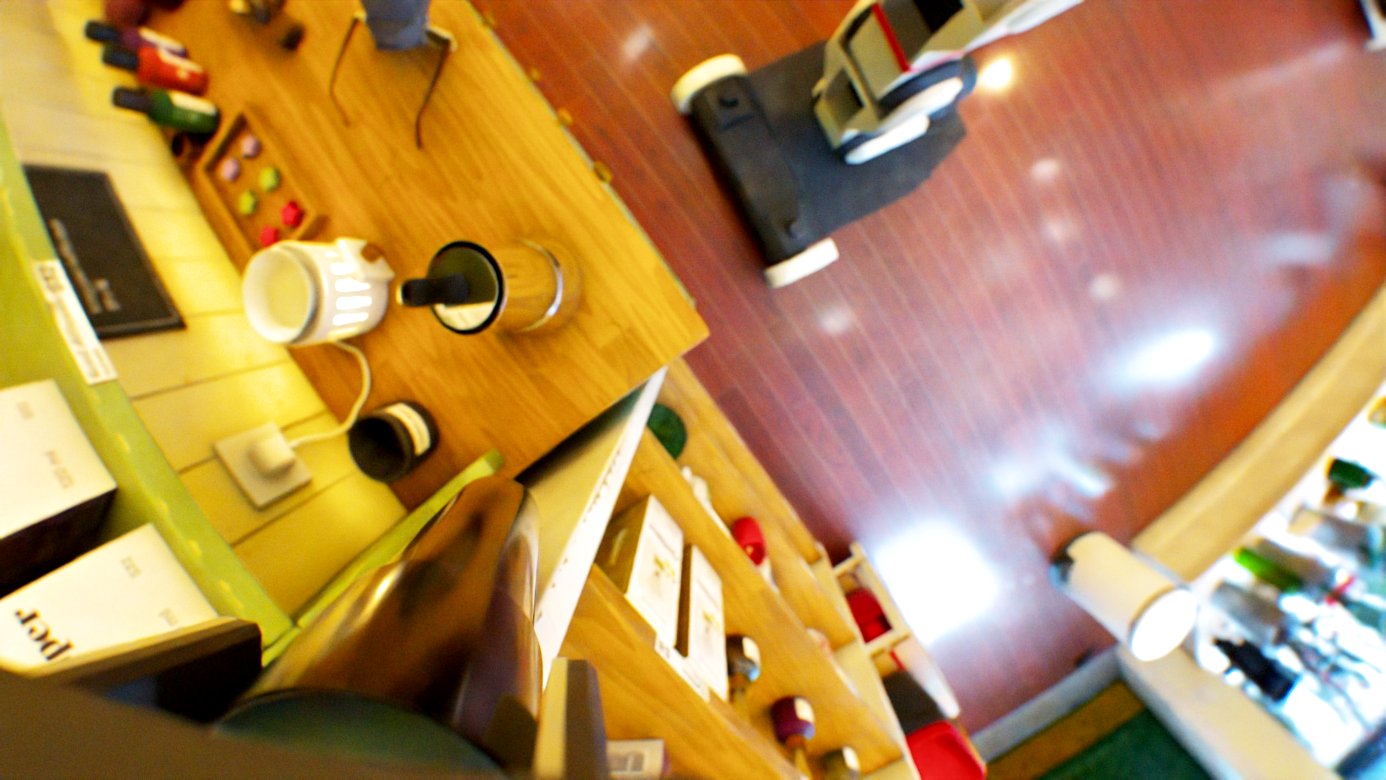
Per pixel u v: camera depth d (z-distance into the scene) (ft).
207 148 1.589
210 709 0.181
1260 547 3.622
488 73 1.516
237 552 1.165
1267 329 4.149
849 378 4.560
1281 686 3.176
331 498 1.609
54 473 0.464
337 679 0.171
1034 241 4.154
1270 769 2.745
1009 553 4.947
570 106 4.079
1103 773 4.487
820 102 3.042
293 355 1.793
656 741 1.044
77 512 0.491
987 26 1.293
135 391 1.088
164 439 1.117
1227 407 4.412
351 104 1.547
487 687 0.224
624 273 1.669
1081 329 4.323
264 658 0.588
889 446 4.701
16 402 0.445
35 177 0.928
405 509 1.926
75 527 0.508
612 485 1.345
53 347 0.504
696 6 3.817
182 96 1.354
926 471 4.748
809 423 4.680
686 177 4.198
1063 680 5.414
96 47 1.312
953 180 4.075
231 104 1.544
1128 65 3.634
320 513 1.528
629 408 2.138
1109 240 4.090
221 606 0.591
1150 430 4.533
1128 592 3.886
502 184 1.610
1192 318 4.203
